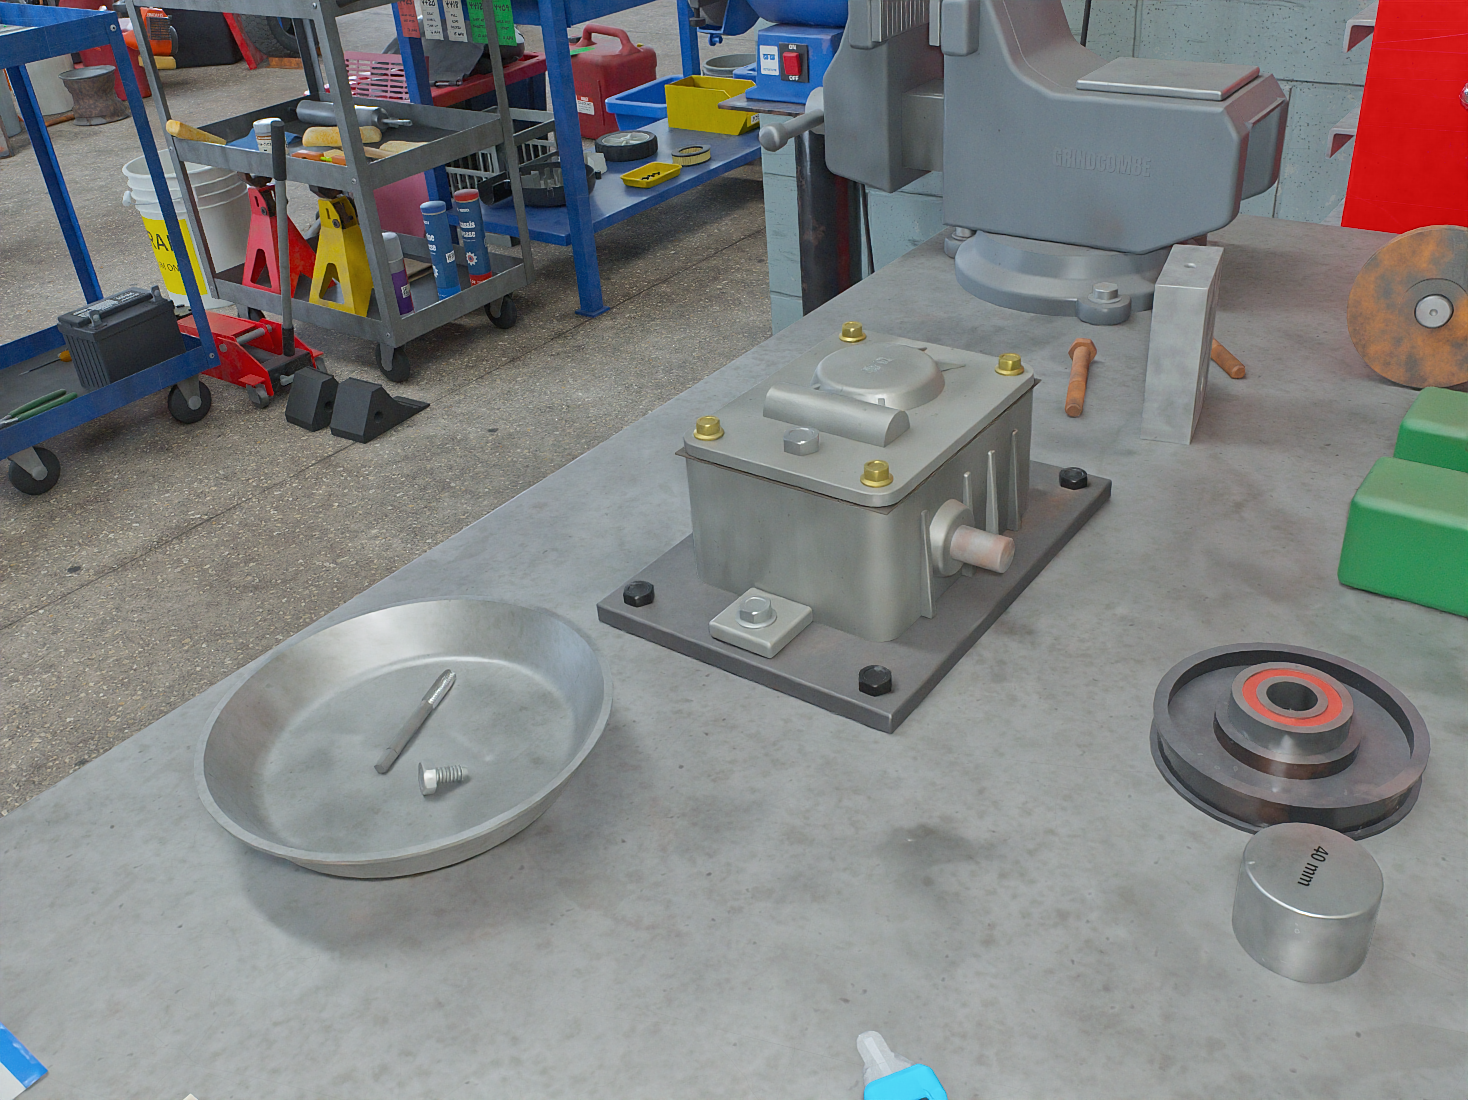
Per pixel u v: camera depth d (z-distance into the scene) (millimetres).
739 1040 394
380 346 3011
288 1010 416
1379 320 714
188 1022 415
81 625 2278
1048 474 649
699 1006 406
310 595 2307
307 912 451
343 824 463
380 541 2448
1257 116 776
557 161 3608
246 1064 400
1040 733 502
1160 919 421
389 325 2901
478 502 2548
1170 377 670
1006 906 431
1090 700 516
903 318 854
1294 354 767
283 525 2526
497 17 2982
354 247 3052
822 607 550
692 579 592
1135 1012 392
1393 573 550
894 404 563
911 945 420
